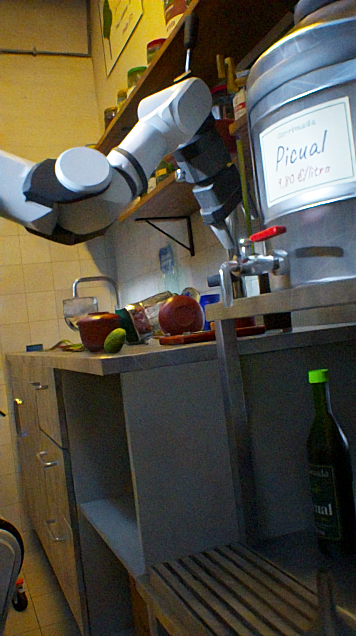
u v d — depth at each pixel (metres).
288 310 0.782
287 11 1.430
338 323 1.349
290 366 1.101
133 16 2.474
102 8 2.879
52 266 3.036
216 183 1.009
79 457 1.587
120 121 2.039
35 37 3.068
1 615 0.987
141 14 2.382
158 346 1.232
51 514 1.954
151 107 0.970
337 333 1.143
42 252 3.022
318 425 0.966
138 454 0.985
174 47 1.546
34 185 0.774
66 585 1.790
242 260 0.807
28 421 2.340
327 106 0.766
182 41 1.518
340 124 0.759
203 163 0.982
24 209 0.794
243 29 1.494
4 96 2.995
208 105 0.948
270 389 1.083
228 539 1.037
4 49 2.982
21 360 2.195
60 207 0.831
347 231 0.762
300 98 0.786
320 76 0.769
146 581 0.946
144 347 1.280
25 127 3.025
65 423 1.603
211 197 1.014
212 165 0.985
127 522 1.379
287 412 1.093
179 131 0.906
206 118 1.006
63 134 3.095
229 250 1.284
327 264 0.780
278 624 0.710
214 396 1.041
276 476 1.078
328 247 0.777
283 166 0.821
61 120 3.095
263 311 0.844
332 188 0.769
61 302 3.044
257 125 0.872
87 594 1.576
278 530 1.074
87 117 3.147
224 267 0.804
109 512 1.473
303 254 0.806
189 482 1.016
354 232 0.758
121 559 1.183
